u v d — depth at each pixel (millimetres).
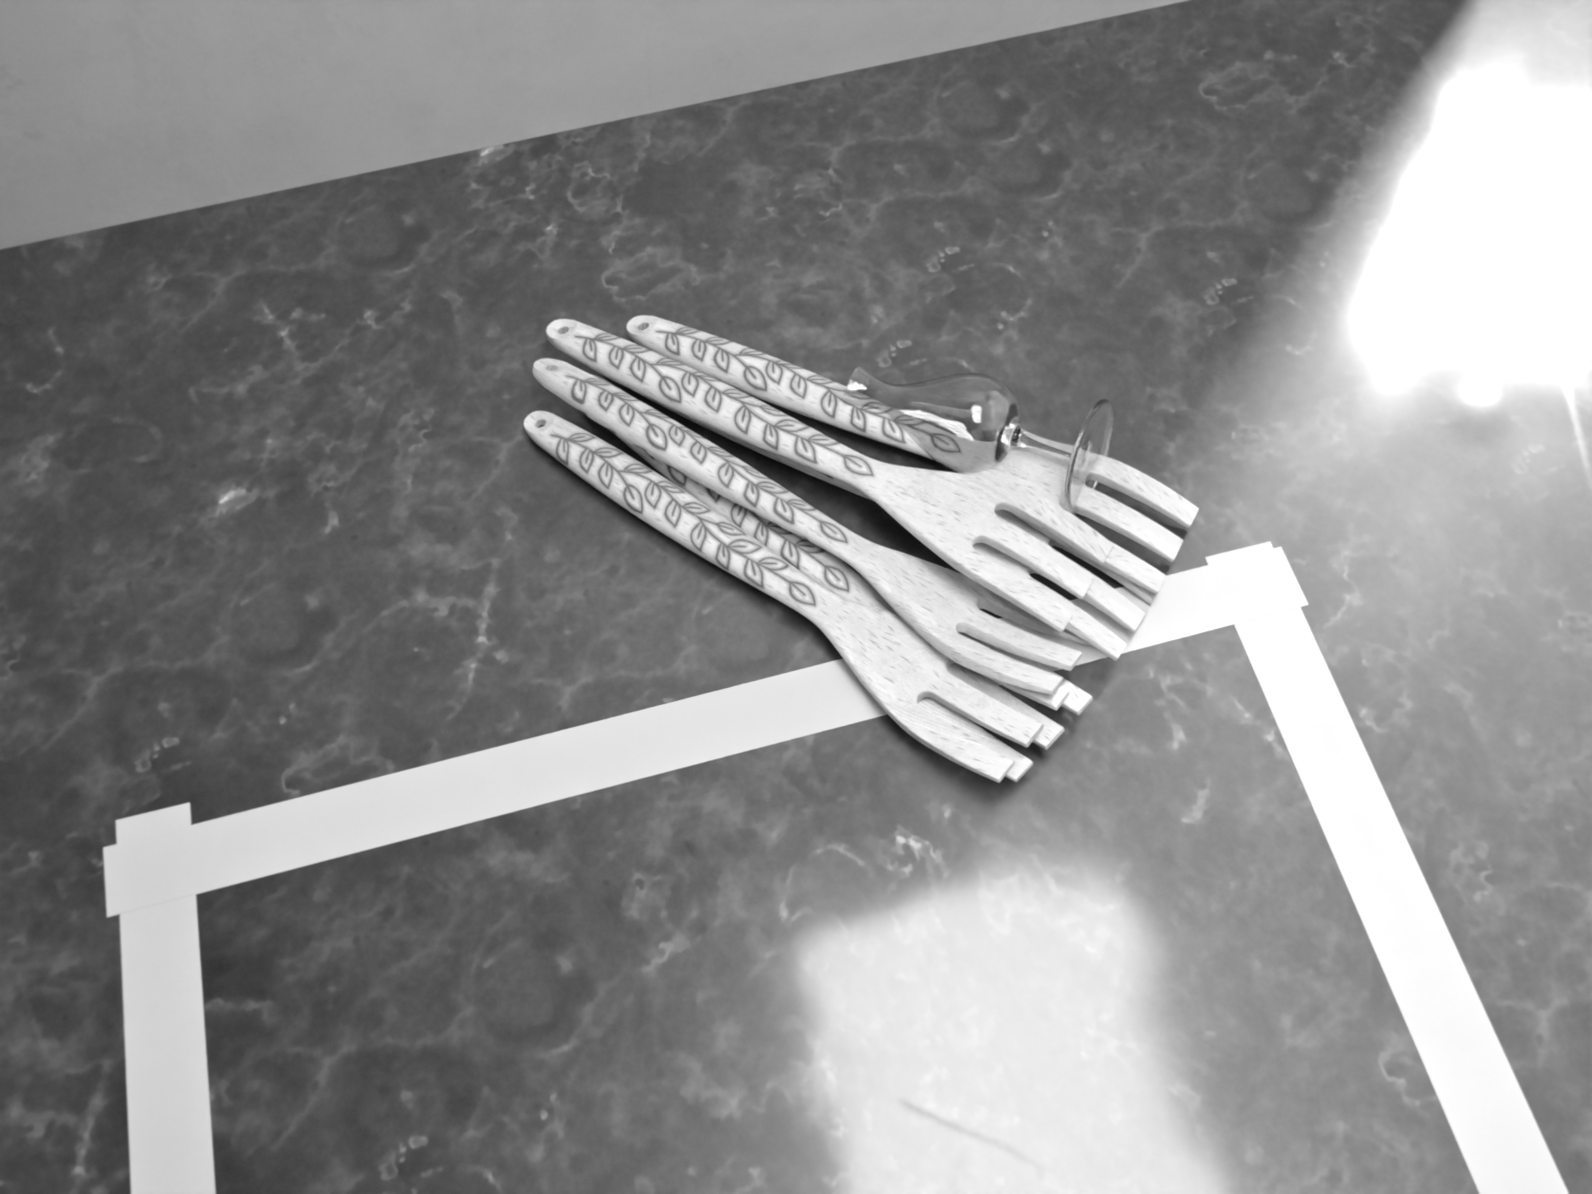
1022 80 916
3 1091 661
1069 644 743
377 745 730
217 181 970
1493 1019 655
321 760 727
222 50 891
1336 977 665
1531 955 667
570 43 935
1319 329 825
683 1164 638
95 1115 655
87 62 880
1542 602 746
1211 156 884
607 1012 668
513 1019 668
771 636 750
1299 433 795
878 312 840
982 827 702
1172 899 683
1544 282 835
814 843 701
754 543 757
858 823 704
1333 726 719
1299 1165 630
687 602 760
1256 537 767
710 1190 633
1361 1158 631
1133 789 708
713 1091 651
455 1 894
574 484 794
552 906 691
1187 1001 662
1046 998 665
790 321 839
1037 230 863
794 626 752
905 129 901
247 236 879
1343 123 892
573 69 952
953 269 852
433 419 816
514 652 750
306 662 752
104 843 711
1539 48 915
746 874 695
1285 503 776
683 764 720
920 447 777
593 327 841
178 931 691
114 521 793
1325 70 912
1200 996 663
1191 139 890
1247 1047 653
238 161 960
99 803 721
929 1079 651
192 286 863
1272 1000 662
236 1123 651
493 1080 656
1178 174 878
